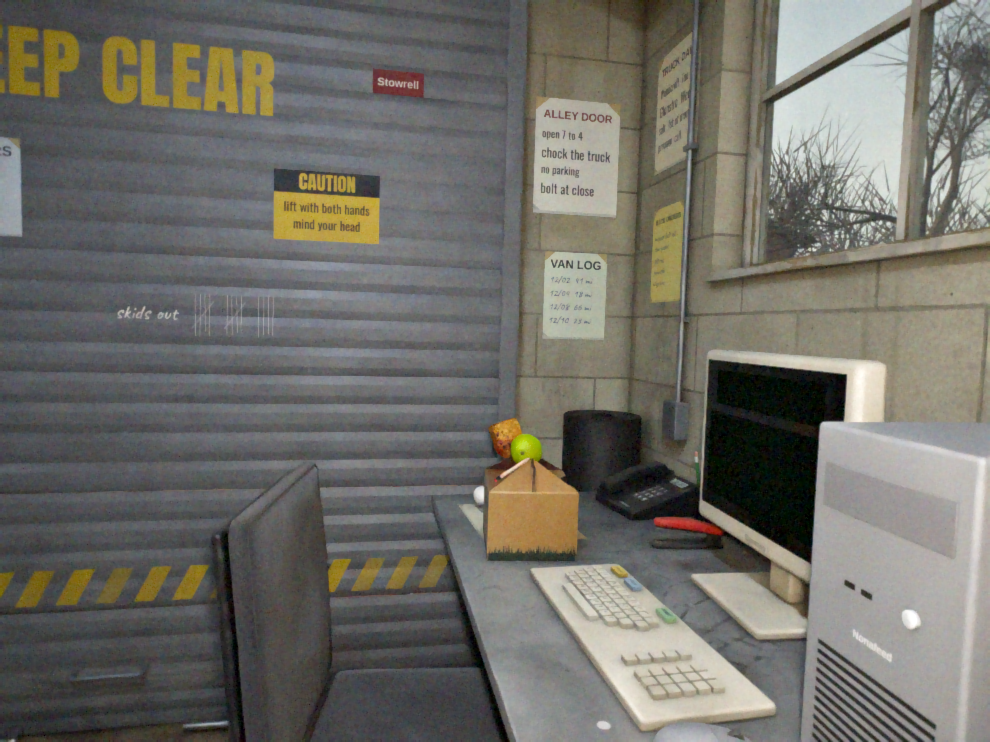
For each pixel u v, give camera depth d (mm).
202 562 1850
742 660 860
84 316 1766
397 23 1890
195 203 1805
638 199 2078
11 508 1746
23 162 1717
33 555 1769
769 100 1548
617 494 1609
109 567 1803
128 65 1759
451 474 1979
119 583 1809
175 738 1781
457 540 1313
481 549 1263
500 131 1966
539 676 806
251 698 876
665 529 1303
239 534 863
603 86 2043
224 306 1829
